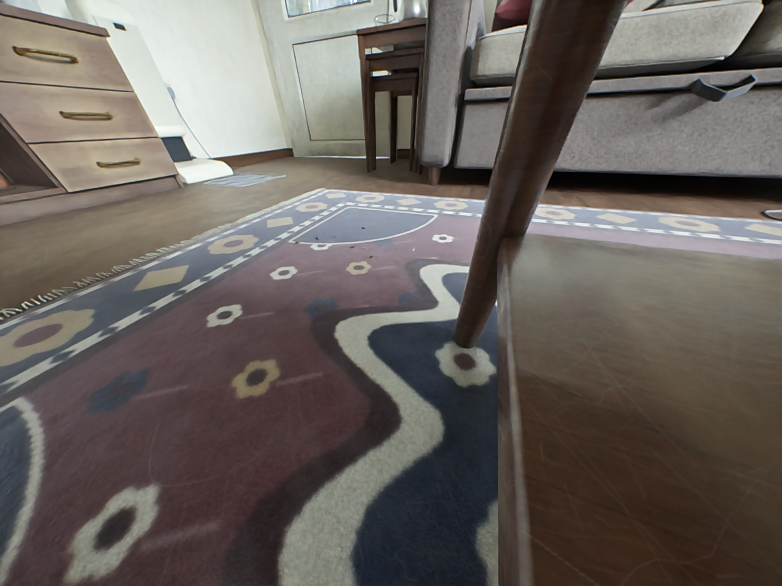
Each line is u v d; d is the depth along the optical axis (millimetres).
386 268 440
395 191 973
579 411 72
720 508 54
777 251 459
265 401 233
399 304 352
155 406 231
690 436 66
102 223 724
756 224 572
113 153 889
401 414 219
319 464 188
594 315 107
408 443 199
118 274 460
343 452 195
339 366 264
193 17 1329
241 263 473
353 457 192
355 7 1417
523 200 161
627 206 738
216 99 1528
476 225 611
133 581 142
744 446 64
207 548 152
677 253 153
